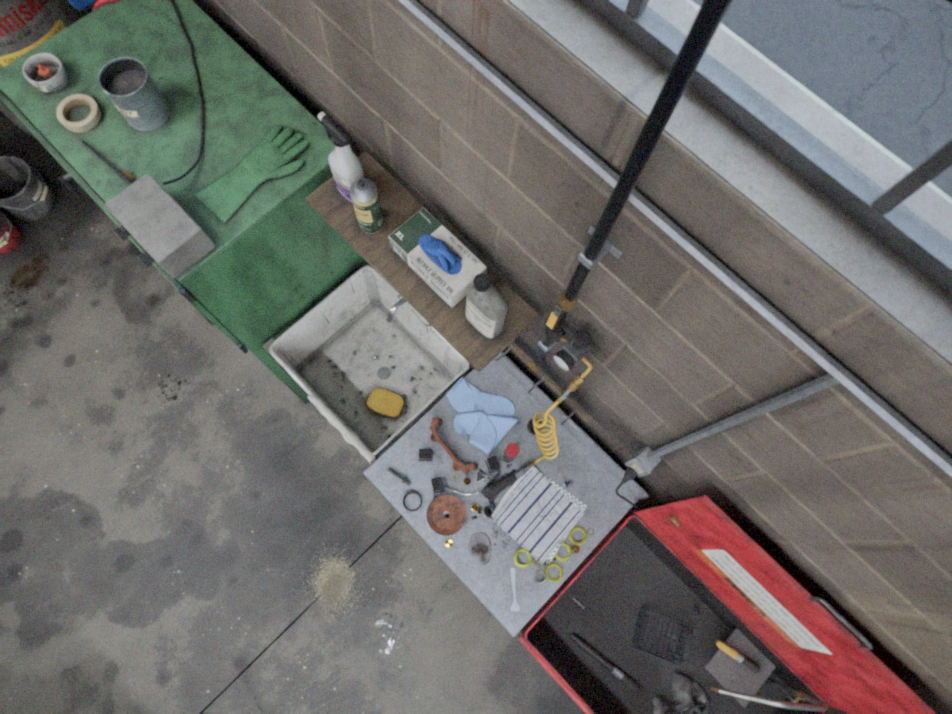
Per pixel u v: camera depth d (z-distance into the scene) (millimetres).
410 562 2877
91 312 3173
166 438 3003
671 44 877
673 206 970
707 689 2124
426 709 2706
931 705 1573
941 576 1133
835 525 1295
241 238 1692
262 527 2900
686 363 1287
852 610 1527
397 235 1622
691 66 694
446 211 1699
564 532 2063
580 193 1140
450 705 2714
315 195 1721
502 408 2177
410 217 1711
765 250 886
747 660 2038
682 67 698
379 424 2481
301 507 2931
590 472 2128
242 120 1773
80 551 2845
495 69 1056
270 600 2811
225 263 1722
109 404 3041
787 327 938
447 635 2793
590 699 2103
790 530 1473
